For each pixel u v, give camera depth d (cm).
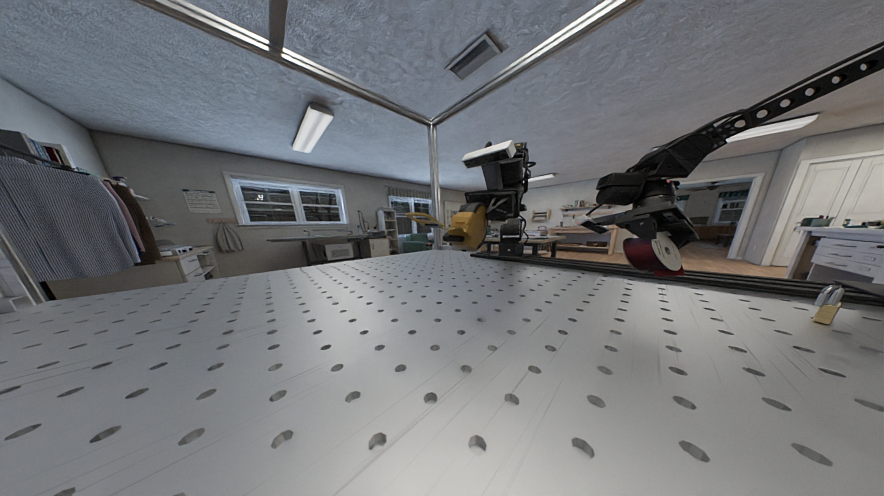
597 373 19.2
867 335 24.2
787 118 219.4
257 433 14.4
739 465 11.8
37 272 89.4
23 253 86.9
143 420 15.6
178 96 158.1
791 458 12.0
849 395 16.2
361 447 13.3
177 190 246.7
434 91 160.3
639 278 50.8
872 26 115.0
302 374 20.2
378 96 85.5
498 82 76.5
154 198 236.0
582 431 13.9
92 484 11.7
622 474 11.5
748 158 339.7
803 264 195.6
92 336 28.9
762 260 312.6
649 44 122.8
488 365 20.7
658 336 25.1
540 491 10.9
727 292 39.5
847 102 191.5
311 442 13.7
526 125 219.4
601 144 278.7
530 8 100.5
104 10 96.3
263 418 15.5
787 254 298.4
